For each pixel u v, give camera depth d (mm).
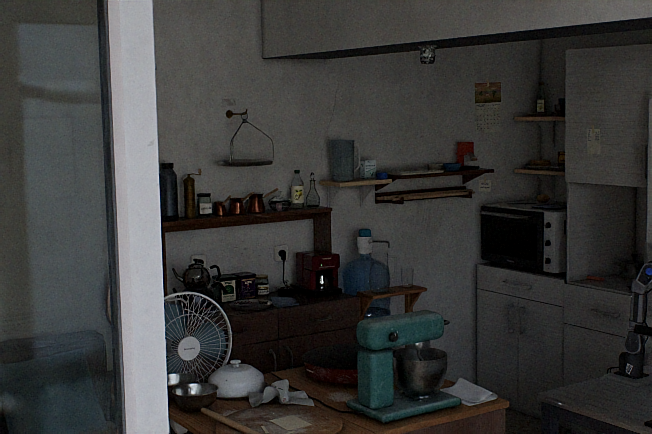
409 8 3966
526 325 5585
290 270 5211
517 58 5972
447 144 5727
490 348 5859
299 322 4781
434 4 3832
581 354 5207
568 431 5429
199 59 4825
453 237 5810
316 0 4543
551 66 6010
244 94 4976
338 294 5015
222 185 4950
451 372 5888
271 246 5135
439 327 3307
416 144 5602
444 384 3600
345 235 5386
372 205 5469
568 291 5251
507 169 6001
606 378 3632
